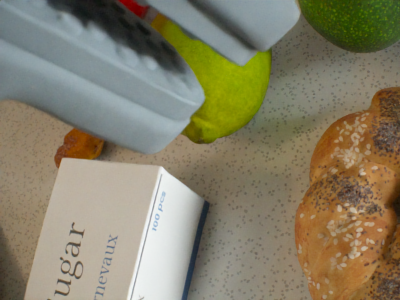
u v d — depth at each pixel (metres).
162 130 0.059
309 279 0.161
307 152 0.201
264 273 0.190
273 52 0.227
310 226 0.164
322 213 0.161
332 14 0.168
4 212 0.262
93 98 0.050
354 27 0.168
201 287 0.198
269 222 0.197
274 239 0.193
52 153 0.262
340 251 0.153
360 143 0.165
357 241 0.152
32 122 0.279
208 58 0.174
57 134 0.266
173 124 0.059
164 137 0.060
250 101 0.186
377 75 0.201
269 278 0.188
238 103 0.183
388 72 0.199
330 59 0.213
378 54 0.204
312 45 0.220
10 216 0.258
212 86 0.177
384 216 0.156
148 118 0.056
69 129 0.263
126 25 0.060
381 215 0.156
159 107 0.057
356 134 0.165
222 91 0.178
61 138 0.263
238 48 0.055
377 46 0.176
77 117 0.052
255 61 0.182
